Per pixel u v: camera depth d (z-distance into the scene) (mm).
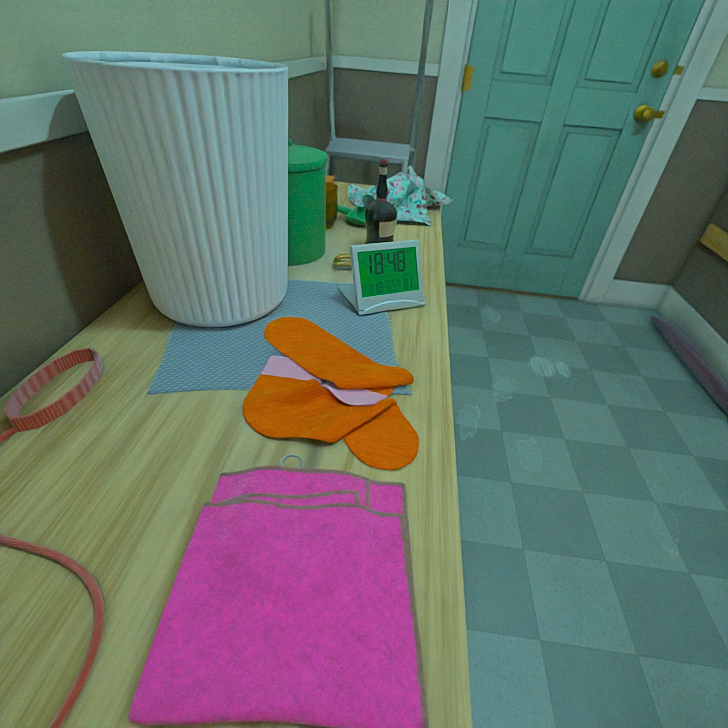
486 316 2193
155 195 451
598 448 1508
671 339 2061
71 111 495
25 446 405
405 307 655
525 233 2215
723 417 1686
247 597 297
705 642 1024
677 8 1626
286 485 369
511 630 1017
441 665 285
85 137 532
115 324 575
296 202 687
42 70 461
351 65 1851
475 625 1021
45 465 390
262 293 573
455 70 1812
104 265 594
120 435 423
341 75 1885
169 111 401
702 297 2048
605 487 1373
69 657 275
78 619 293
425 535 360
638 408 1695
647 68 1746
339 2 1733
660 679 957
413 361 554
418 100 1517
